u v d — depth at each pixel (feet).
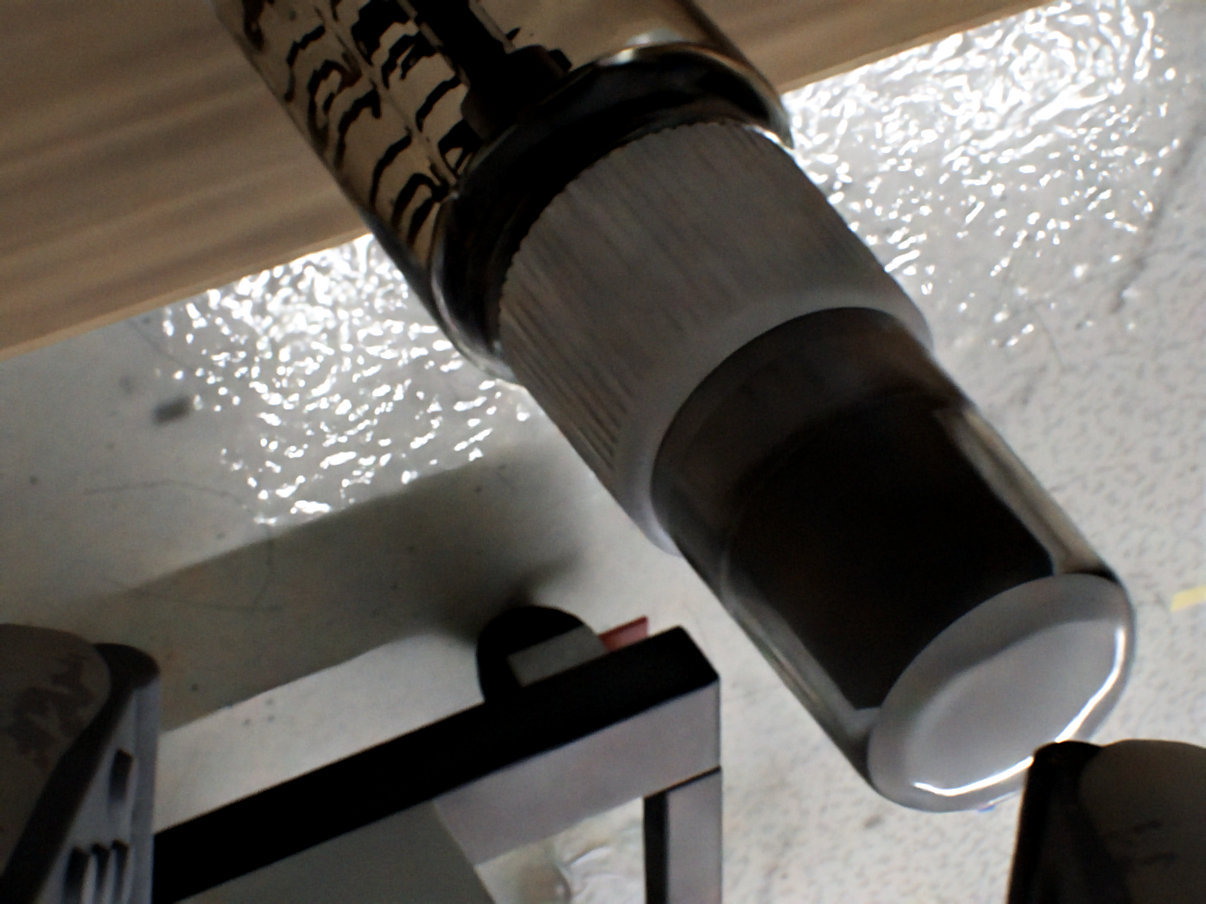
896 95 5.410
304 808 5.368
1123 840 0.394
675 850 5.840
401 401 5.320
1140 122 5.765
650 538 0.672
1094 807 0.403
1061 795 0.409
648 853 5.927
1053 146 5.693
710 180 0.670
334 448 5.317
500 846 5.572
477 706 5.527
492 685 5.694
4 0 0.850
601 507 5.747
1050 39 5.503
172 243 0.934
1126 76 5.663
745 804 6.590
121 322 4.910
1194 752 0.416
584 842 6.403
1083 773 0.413
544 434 5.545
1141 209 5.931
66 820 0.377
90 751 0.394
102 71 0.881
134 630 5.373
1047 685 0.602
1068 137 5.696
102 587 5.269
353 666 5.706
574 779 5.547
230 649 5.519
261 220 0.945
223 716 5.626
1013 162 5.669
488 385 5.396
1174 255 6.070
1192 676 7.106
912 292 5.770
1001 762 0.612
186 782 5.695
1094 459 6.382
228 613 5.457
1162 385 6.328
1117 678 0.614
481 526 5.624
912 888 7.126
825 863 6.885
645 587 5.960
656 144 0.678
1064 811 0.406
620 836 6.450
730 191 0.668
